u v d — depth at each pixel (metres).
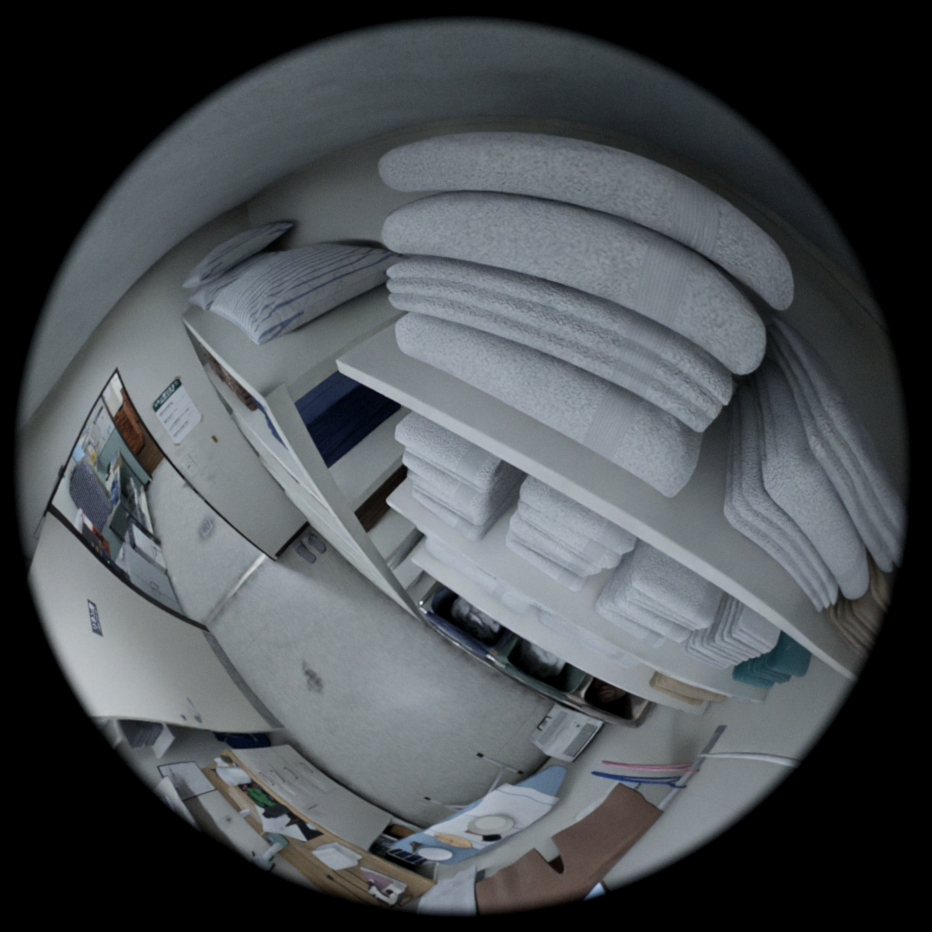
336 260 0.462
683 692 0.524
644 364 0.182
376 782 1.131
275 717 1.344
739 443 0.231
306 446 0.455
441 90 0.098
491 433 0.277
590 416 0.226
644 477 0.225
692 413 0.181
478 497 0.464
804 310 0.139
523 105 0.146
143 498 2.246
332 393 0.618
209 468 1.343
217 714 0.766
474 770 1.253
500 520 0.590
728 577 0.184
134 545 1.434
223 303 0.484
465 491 0.470
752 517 0.180
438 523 0.588
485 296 0.224
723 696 0.406
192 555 2.072
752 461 0.194
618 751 0.764
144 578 1.315
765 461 0.163
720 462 0.256
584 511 0.368
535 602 0.499
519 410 0.294
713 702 0.489
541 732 1.315
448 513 0.566
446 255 0.213
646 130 0.093
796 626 0.116
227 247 0.532
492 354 0.260
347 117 0.146
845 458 0.054
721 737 0.261
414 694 1.616
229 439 1.402
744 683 0.292
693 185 0.062
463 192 0.182
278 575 2.066
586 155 0.089
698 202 0.069
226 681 1.233
